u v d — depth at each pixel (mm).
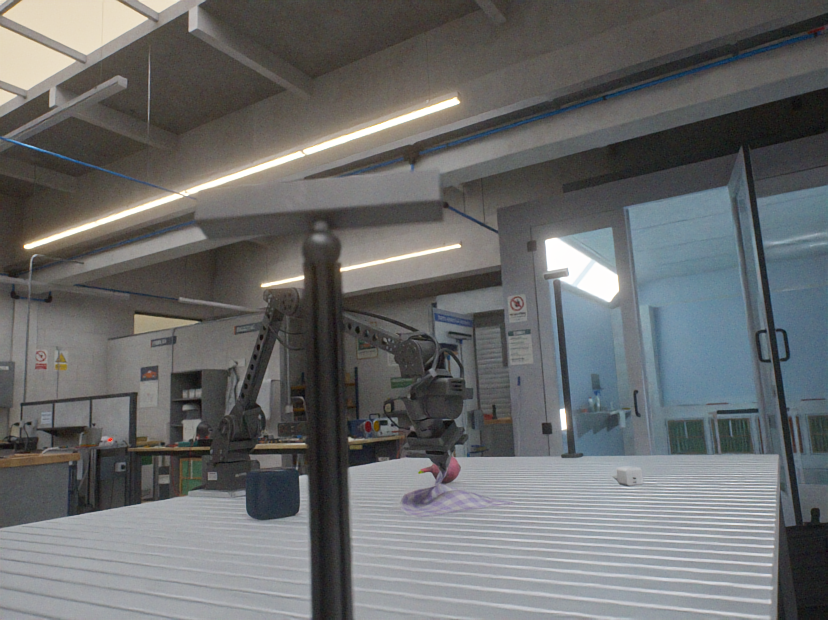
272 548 892
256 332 8242
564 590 620
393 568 752
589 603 576
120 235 7409
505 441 6478
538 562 735
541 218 6370
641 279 9888
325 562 387
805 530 2714
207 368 8671
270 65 5776
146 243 7336
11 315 8808
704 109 4337
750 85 4072
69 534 1101
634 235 7212
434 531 955
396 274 9720
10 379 8423
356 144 5794
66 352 9399
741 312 9268
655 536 840
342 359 417
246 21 5340
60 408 6724
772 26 3904
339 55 5918
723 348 9347
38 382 9004
